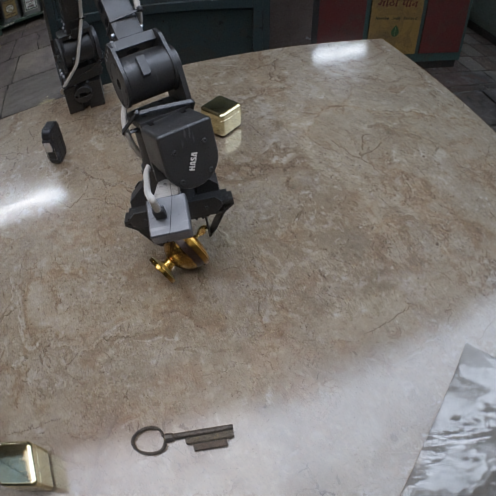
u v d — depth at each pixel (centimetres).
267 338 50.8
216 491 38.5
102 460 40.1
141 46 42.8
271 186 67.7
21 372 46.5
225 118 73.0
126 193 67.0
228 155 72.7
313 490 38.4
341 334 50.9
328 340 50.5
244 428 43.4
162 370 47.9
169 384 46.8
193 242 52.2
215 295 54.8
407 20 239.9
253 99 84.4
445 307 52.8
